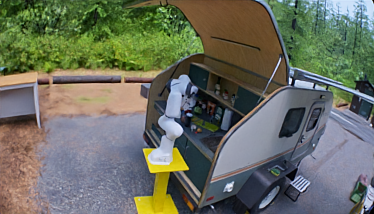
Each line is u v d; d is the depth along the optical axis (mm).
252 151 1690
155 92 2669
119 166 2618
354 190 2220
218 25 1990
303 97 1853
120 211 1887
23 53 4654
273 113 1623
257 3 1189
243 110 1920
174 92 1514
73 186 2019
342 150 4072
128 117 4090
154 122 2846
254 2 1193
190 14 2261
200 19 2184
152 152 1703
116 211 1872
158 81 2626
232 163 1601
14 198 1417
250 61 1998
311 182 2749
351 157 3704
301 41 14425
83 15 8179
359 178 2499
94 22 8610
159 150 1681
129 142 3240
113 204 1957
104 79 5856
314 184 2691
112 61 7164
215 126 2233
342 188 2506
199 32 2523
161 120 1633
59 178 2052
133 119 4049
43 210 1500
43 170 2063
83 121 3542
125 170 2569
